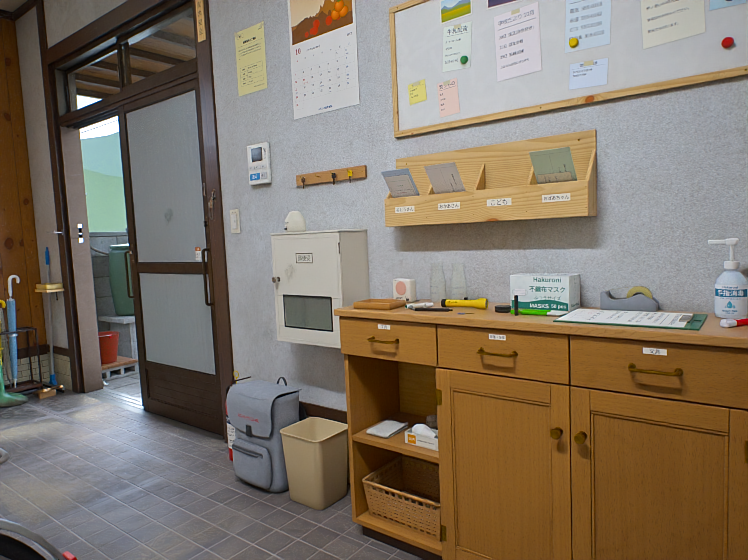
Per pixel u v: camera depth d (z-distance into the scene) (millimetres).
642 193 1552
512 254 1815
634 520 1332
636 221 1569
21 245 4200
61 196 3922
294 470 2212
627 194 1577
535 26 1685
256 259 2641
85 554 1931
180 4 2881
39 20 3843
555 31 1651
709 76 1413
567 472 1420
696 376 1213
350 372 1906
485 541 1603
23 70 4129
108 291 5351
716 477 1213
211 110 2725
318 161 2323
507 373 1500
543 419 1454
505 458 1535
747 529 1181
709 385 1199
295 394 2358
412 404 2114
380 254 2163
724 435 1196
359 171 2171
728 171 1420
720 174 1431
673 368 1240
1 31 4069
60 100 3860
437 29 1900
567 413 1405
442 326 1617
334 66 2212
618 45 1546
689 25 1434
